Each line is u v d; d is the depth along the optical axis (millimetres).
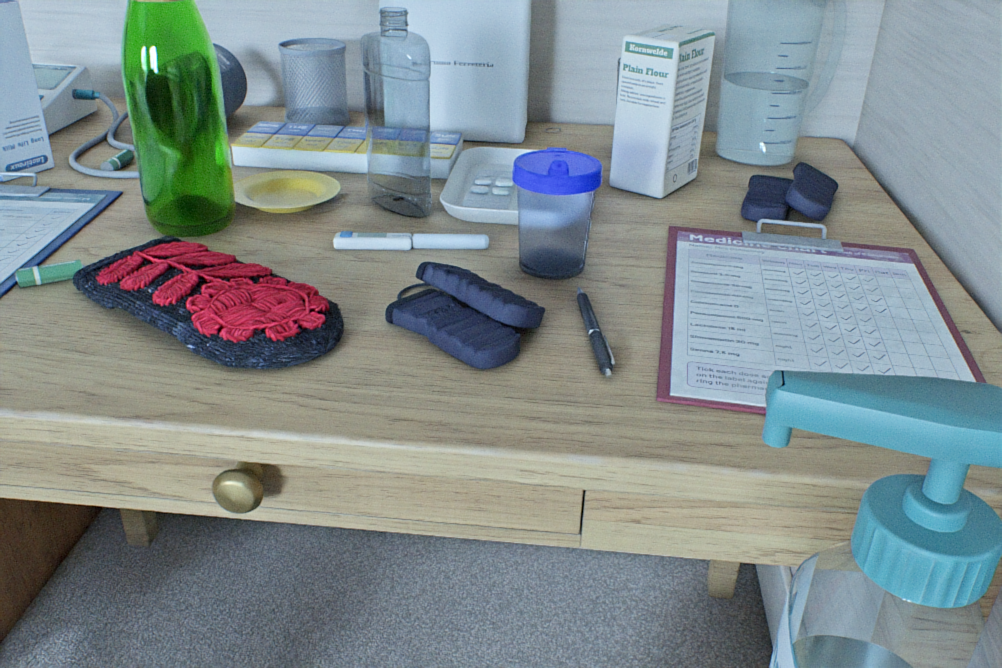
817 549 612
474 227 865
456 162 980
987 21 823
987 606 616
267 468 619
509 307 653
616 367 641
